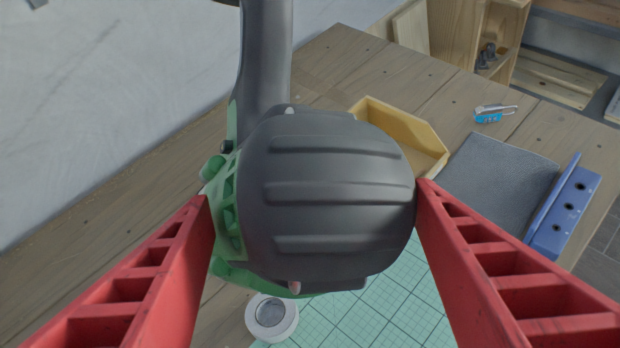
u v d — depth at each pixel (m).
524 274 0.091
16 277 0.668
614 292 1.287
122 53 0.723
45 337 0.078
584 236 0.580
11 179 0.690
